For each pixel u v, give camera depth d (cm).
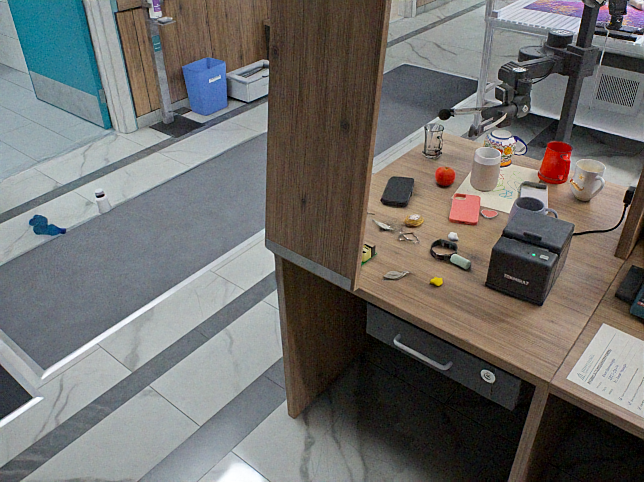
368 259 151.0
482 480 179.2
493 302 137.0
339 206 134.2
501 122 183.8
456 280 143.9
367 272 147.2
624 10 300.3
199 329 236.8
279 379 214.5
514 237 137.6
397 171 189.7
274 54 131.1
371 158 125.1
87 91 389.4
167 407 204.8
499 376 124.9
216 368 219.4
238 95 429.9
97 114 394.8
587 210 168.5
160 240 288.3
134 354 226.0
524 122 393.7
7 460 187.8
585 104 358.5
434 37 555.6
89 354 226.6
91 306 248.9
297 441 192.5
